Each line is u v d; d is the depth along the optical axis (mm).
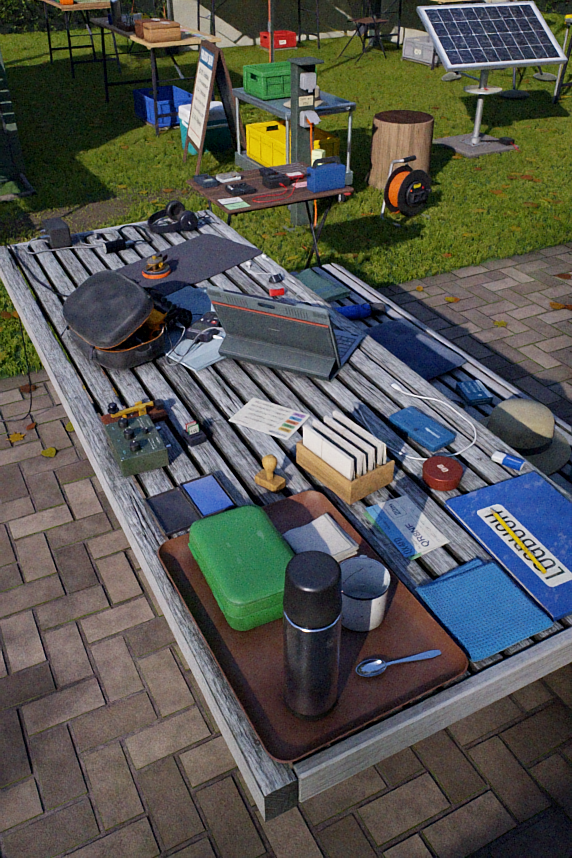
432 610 1164
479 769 1759
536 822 1658
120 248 2399
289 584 886
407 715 1031
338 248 4333
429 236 4422
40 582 2248
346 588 1194
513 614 1159
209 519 1244
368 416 1625
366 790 1717
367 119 6798
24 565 2307
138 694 1933
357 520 1354
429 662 1096
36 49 10159
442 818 1662
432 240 4437
